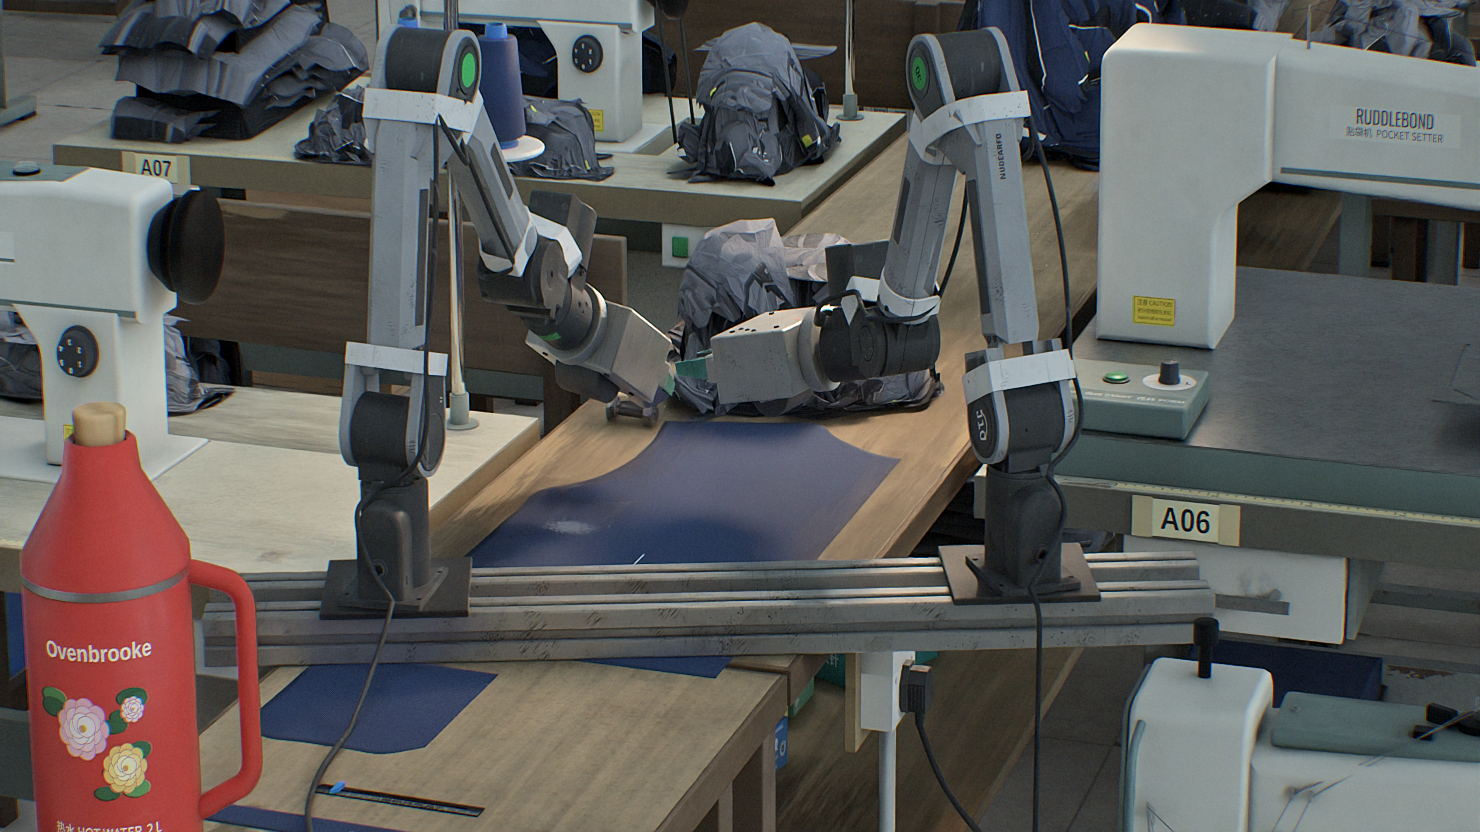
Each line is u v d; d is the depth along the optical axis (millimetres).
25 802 4867
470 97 3075
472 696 3000
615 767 2855
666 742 2904
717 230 3756
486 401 6348
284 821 2748
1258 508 3478
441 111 3024
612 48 4954
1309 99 3752
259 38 5057
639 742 2905
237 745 2897
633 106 5032
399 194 3031
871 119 5143
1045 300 4199
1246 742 2143
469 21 5024
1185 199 3803
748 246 3729
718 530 3408
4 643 4745
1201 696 2171
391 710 2969
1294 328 3919
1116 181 3824
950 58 3117
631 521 3434
